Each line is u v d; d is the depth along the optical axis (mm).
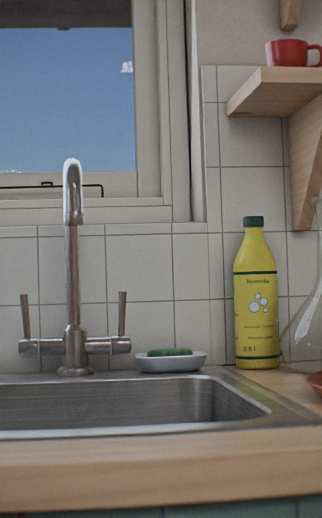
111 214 1312
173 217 1324
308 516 623
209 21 1255
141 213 1318
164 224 1219
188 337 1216
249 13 1263
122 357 1202
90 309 1200
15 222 1292
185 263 1220
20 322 1186
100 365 1198
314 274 1244
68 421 1074
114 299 1205
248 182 1238
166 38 1337
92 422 1078
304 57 1087
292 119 1222
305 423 700
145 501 594
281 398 842
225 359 1221
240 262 1165
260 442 638
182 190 1328
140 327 1208
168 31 1338
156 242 1217
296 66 1085
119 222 1313
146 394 1091
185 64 1339
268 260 1160
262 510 619
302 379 1022
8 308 1185
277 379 1033
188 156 1332
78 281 1139
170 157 1329
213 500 601
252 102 1137
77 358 1122
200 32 1252
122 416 1083
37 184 1331
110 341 1136
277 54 1084
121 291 1147
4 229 1190
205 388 1080
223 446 629
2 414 1065
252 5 1265
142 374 1121
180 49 1339
